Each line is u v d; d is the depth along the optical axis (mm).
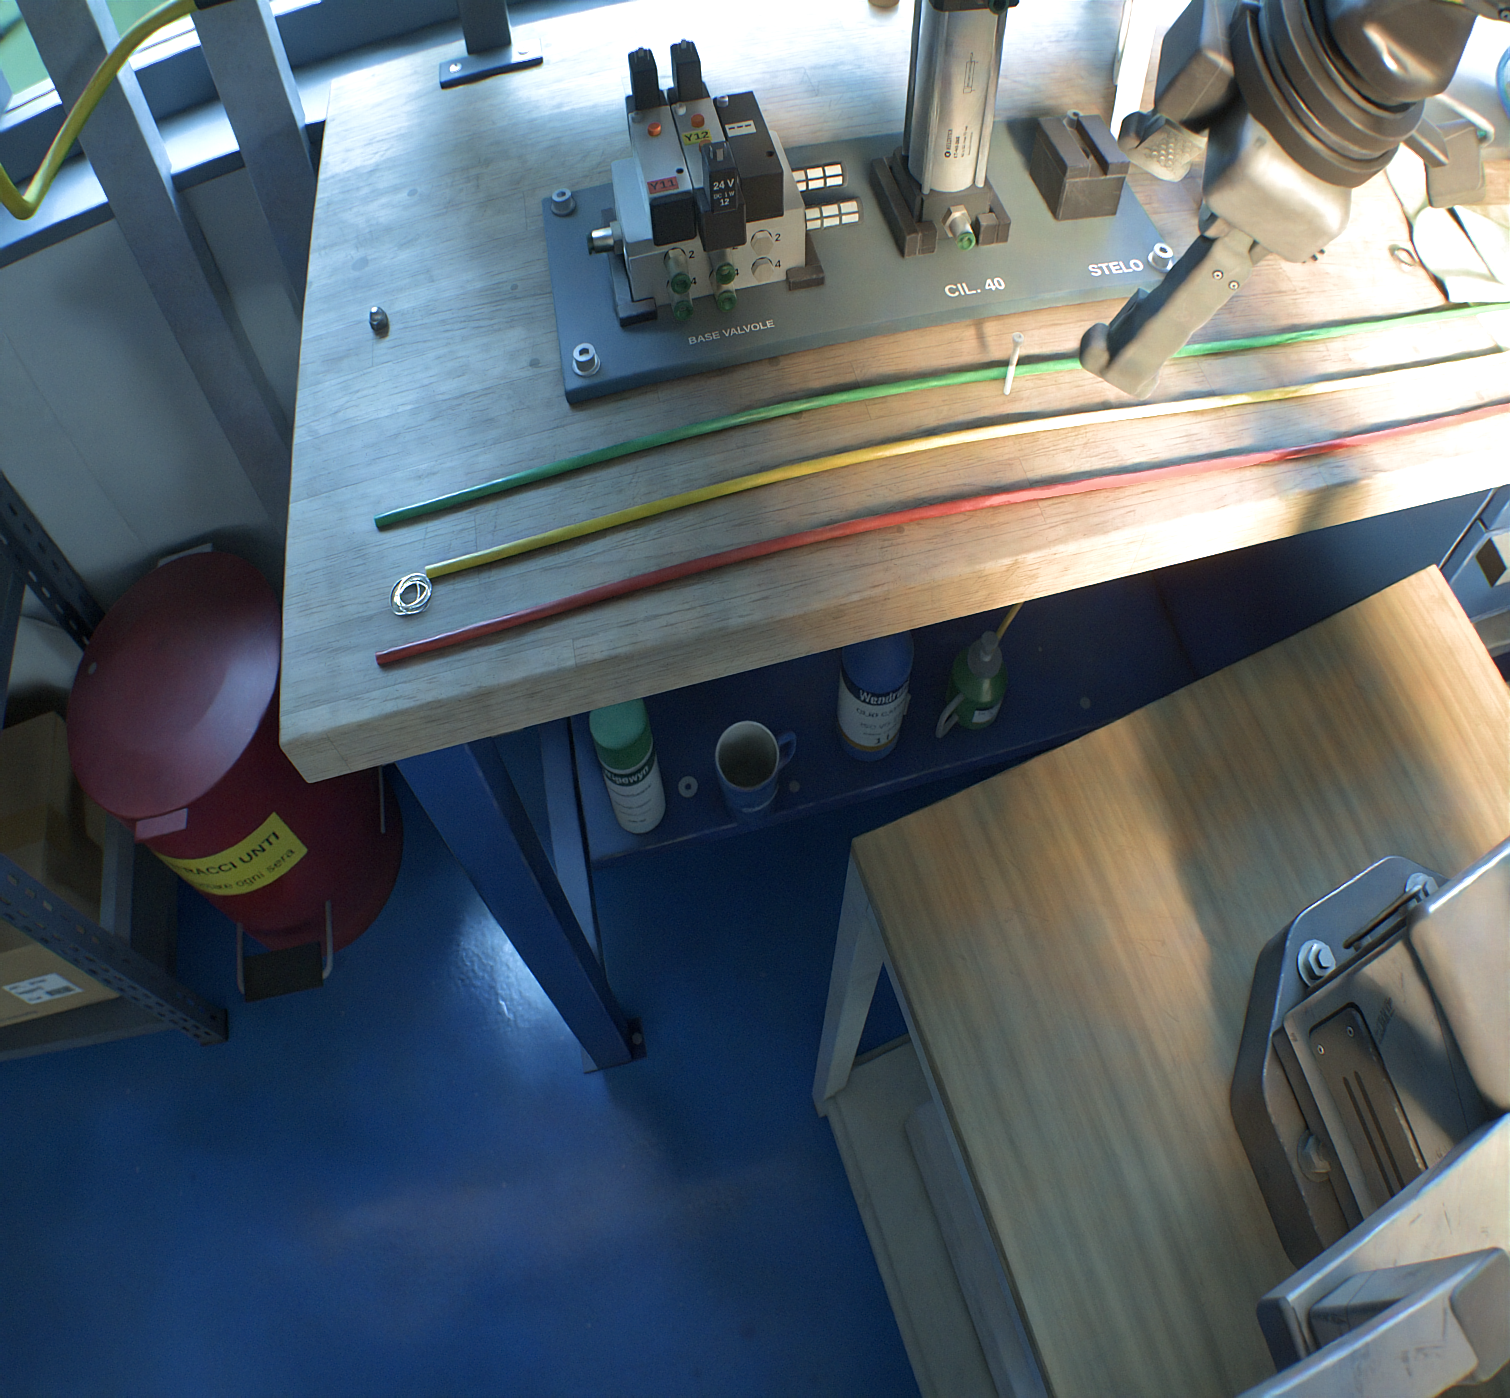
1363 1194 418
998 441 549
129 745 985
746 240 537
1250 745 618
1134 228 617
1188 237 630
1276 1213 483
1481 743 610
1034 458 543
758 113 554
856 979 748
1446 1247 291
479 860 724
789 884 1390
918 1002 557
